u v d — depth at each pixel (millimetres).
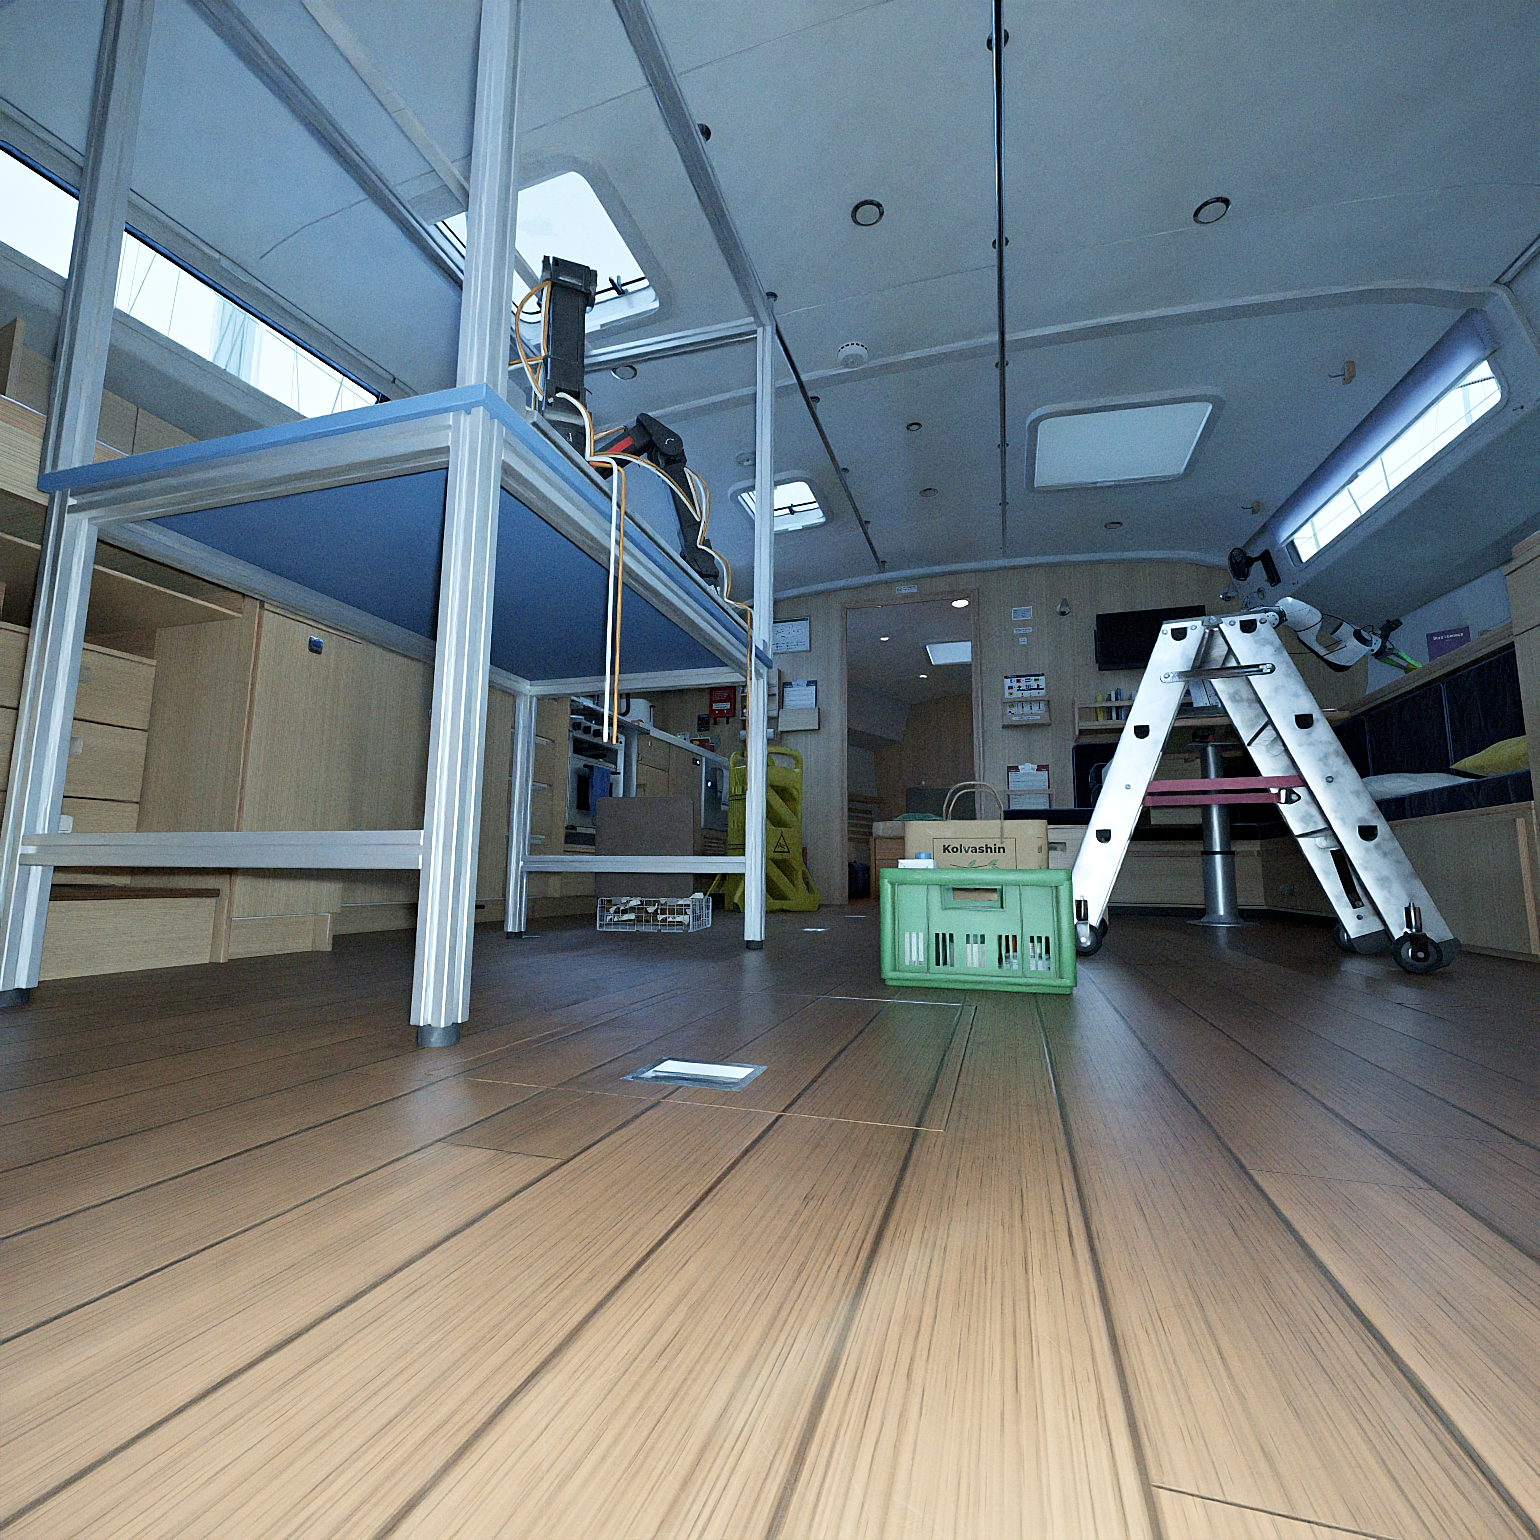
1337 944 1907
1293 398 2829
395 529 1174
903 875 1237
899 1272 342
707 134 1871
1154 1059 749
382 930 2251
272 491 976
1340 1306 318
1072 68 1715
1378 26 1596
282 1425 244
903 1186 437
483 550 863
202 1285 326
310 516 1133
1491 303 2194
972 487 3659
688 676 1967
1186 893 3580
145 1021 884
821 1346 288
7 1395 257
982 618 4597
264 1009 968
